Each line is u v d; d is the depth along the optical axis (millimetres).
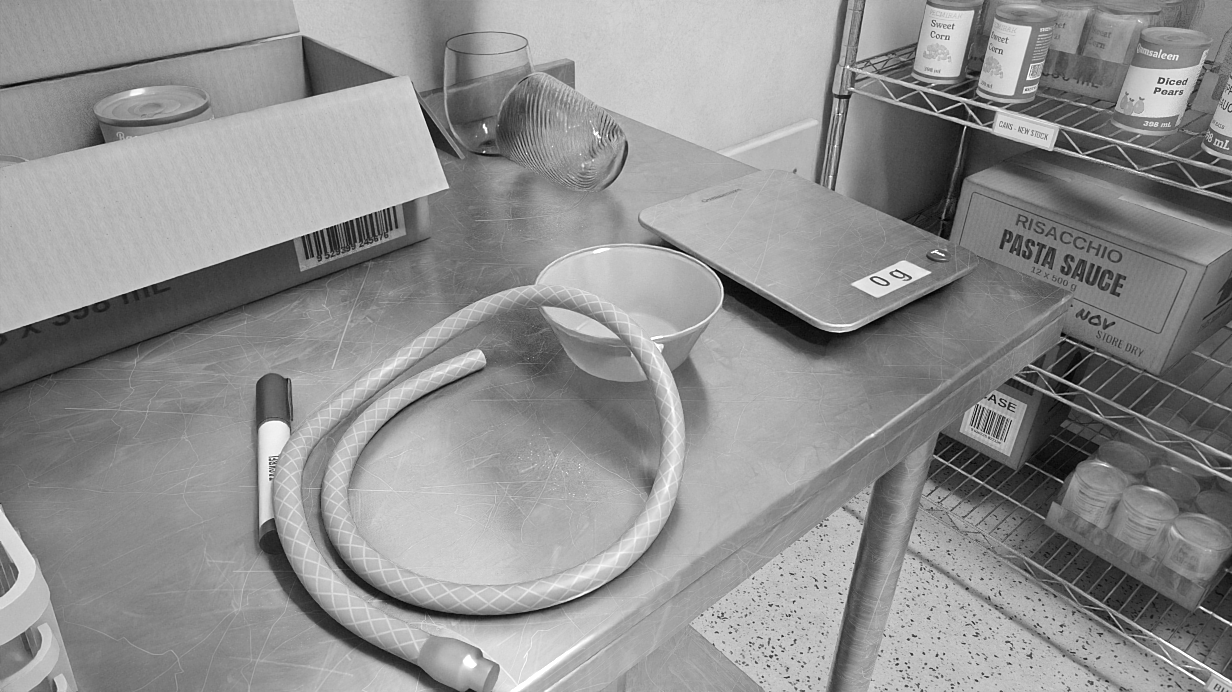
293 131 580
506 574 418
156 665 376
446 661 359
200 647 384
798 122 1341
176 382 543
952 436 1635
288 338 584
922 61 1245
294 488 426
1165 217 1259
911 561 1610
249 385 541
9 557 327
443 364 538
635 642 418
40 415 515
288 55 732
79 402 525
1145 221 1247
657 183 801
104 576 416
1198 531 1299
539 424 512
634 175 816
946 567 1600
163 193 532
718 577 448
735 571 459
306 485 468
